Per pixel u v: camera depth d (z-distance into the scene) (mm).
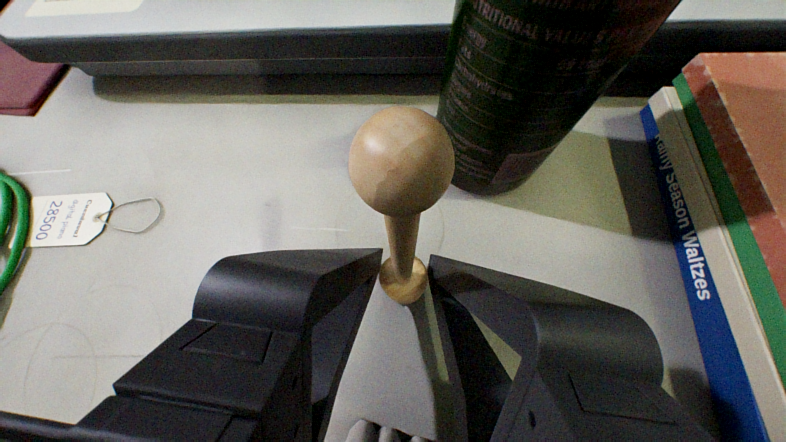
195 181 159
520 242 130
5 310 140
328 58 153
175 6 154
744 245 96
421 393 111
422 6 136
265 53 150
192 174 161
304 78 183
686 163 115
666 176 130
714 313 104
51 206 160
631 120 150
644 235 127
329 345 74
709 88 109
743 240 96
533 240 130
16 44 160
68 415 119
